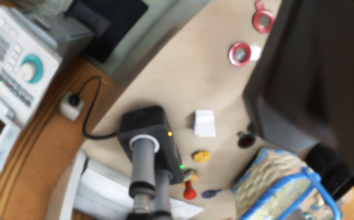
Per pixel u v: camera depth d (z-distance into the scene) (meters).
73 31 0.574
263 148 0.383
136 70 0.505
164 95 0.310
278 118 0.095
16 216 0.282
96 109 0.718
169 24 0.564
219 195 0.477
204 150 0.380
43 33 0.328
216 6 0.244
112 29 0.921
